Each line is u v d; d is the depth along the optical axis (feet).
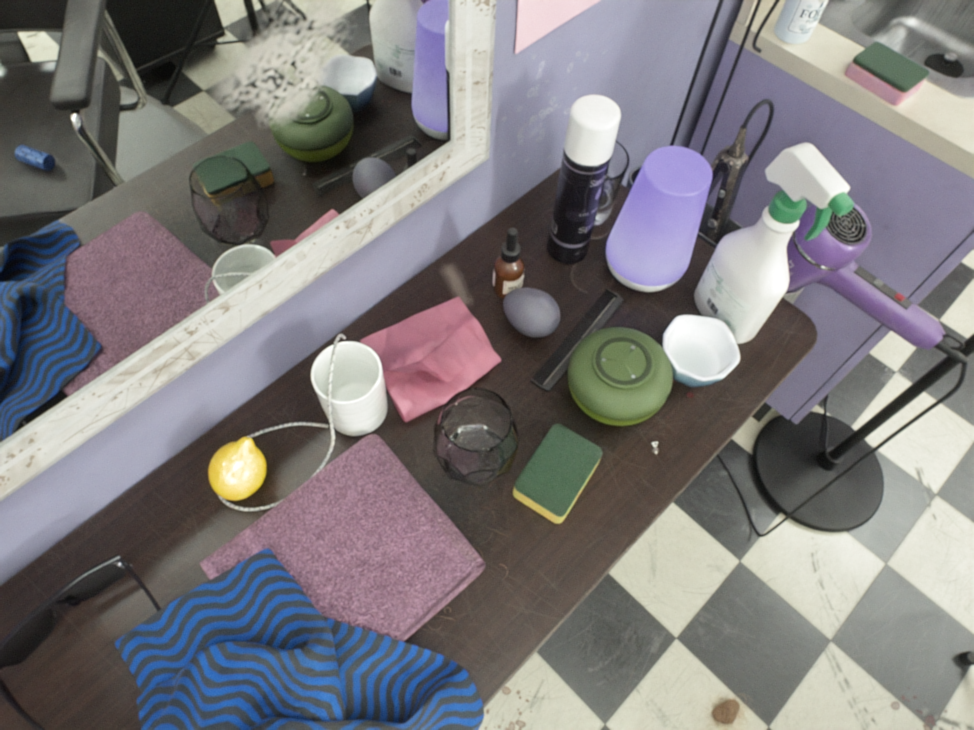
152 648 2.266
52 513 2.374
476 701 2.243
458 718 2.209
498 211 3.283
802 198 2.329
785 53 3.610
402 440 2.699
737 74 3.889
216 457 2.452
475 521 2.542
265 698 2.166
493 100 2.666
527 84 2.762
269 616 2.253
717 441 2.719
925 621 4.980
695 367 2.832
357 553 2.368
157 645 2.258
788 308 3.035
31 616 2.197
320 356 2.499
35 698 2.237
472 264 3.124
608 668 4.792
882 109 3.423
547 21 2.570
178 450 2.668
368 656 2.212
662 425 2.749
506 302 2.875
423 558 2.364
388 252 2.828
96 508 2.533
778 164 2.341
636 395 2.524
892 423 5.748
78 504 2.444
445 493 2.597
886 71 3.361
